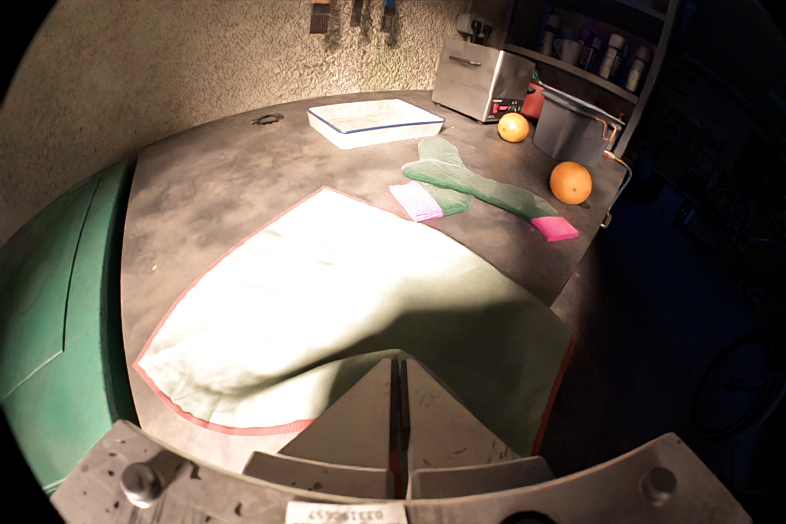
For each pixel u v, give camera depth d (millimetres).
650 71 487
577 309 1383
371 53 586
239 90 434
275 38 407
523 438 135
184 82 333
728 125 1716
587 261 1723
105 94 211
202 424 87
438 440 53
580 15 766
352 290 197
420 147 389
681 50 1614
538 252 269
